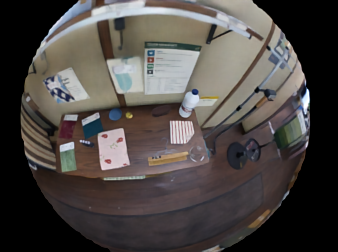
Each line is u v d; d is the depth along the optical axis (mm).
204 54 521
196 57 535
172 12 177
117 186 1187
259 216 903
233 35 404
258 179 1351
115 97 712
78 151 605
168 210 1111
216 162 1486
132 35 378
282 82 797
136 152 670
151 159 598
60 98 311
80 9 119
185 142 737
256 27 316
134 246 702
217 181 1347
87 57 402
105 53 414
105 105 764
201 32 402
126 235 817
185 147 723
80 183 1086
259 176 1379
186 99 673
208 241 802
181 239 860
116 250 507
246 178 1373
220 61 570
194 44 462
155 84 679
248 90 891
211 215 1078
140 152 674
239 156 1479
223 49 491
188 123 809
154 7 153
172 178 1331
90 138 664
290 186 879
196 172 1396
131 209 1061
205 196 1233
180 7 157
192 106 695
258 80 759
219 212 1098
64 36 242
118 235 786
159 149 698
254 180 1345
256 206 1070
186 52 501
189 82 712
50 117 689
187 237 881
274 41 352
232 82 762
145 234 877
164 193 1224
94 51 389
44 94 453
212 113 1212
